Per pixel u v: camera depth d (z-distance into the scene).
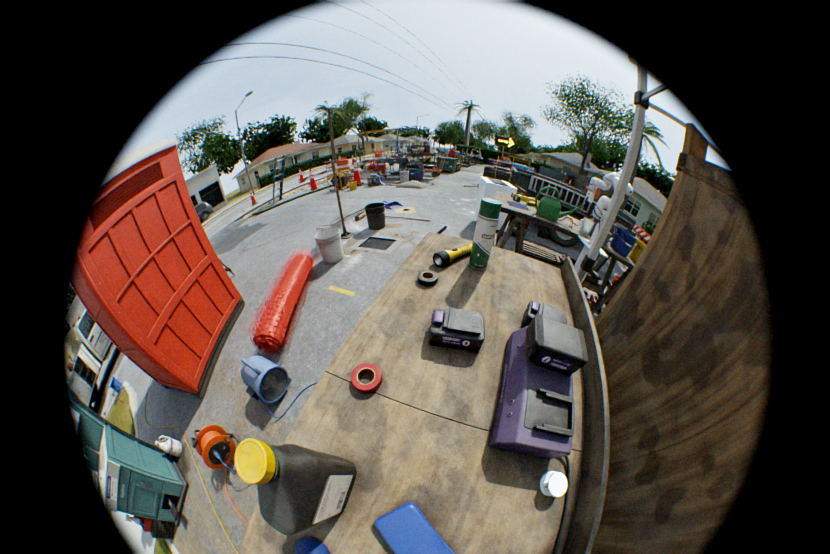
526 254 1.843
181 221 0.656
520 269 0.678
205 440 0.699
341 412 0.370
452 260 0.684
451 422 0.365
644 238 2.763
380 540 0.231
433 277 0.589
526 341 0.359
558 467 0.298
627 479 0.253
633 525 0.144
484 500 0.276
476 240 0.576
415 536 0.223
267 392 1.158
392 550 0.207
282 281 1.592
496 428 0.328
